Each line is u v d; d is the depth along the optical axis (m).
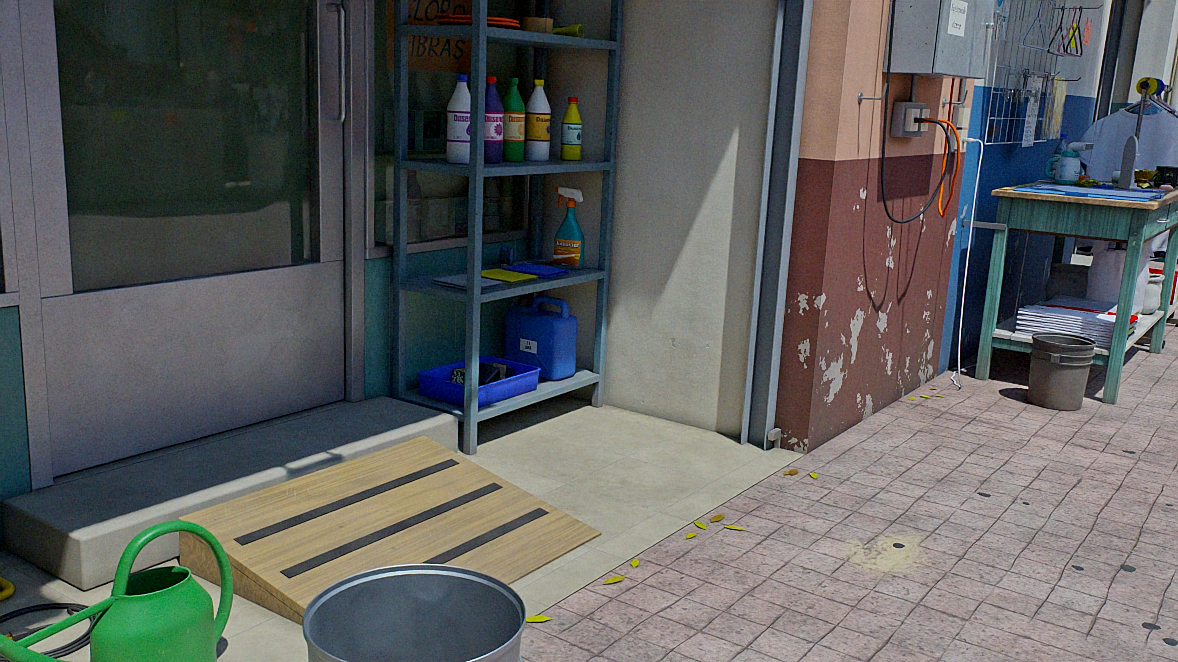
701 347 3.432
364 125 3.033
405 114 3.084
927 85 3.617
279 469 2.610
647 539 2.596
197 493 2.439
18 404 2.353
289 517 2.394
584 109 3.551
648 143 3.428
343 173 3.042
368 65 2.995
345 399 3.190
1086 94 5.703
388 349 3.261
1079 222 3.993
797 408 3.268
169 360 2.676
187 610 1.831
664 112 3.376
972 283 4.502
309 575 2.202
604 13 3.448
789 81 3.110
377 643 1.628
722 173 3.291
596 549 2.525
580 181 3.606
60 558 2.240
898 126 3.380
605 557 2.484
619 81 3.428
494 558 2.402
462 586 1.628
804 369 3.234
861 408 3.622
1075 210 3.994
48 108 2.329
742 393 3.371
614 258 3.575
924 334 4.068
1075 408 3.905
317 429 2.918
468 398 3.089
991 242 4.641
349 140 3.007
